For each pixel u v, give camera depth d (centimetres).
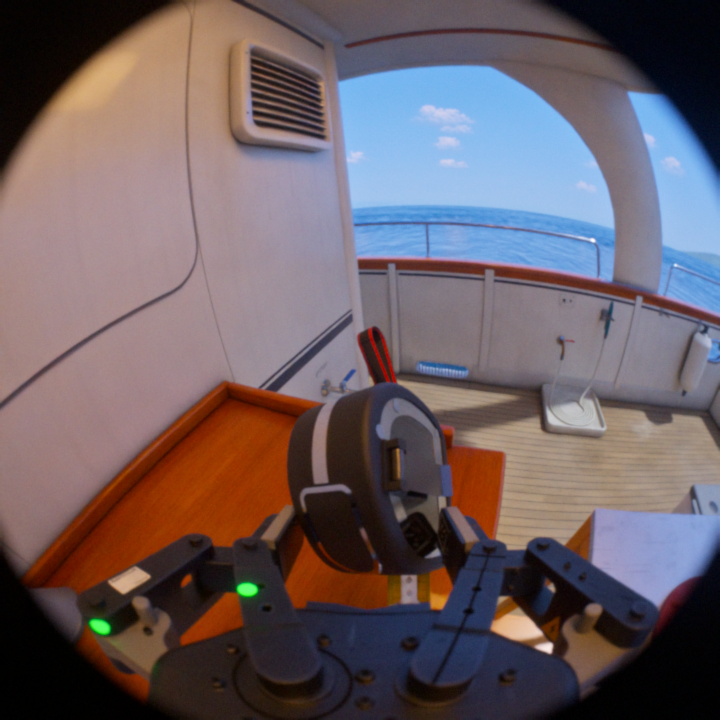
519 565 6.7
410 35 60.4
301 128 62.6
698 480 73.7
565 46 38.9
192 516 34.0
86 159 20.7
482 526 30.5
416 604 5.4
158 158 33.6
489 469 38.5
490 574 5.5
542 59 55.7
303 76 56.7
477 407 186.5
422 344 215.2
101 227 28.5
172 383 48.5
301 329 87.4
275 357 77.8
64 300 25.3
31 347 20.5
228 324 60.8
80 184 21.8
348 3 38.8
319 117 68.8
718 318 84.7
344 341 114.5
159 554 5.9
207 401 54.9
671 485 84.4
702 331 94.5
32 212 15.7
